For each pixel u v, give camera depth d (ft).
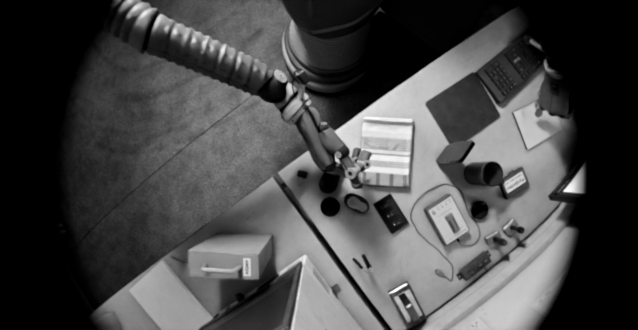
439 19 3.443
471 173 2.437
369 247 2.630
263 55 5.015
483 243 2.608
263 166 5.089
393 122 2.503
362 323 2.659
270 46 5.007
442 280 2.629
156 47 1.342
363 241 2.629
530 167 2.570
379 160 2.553
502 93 2.479
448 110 2.556
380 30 4.957
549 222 2.540
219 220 2.648
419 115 2.576
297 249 2.644
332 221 2.628
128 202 5.167
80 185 5.180
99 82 5.092
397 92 2.572
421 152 2.588
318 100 5.027
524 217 2.590
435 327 2.371
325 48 3.735
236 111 5.062
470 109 2.551
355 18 3.102
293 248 2.644
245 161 5.092
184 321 2.642
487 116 2.549
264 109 5.051
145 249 5.194
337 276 2.646
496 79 2.479
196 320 2.639
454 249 2.615
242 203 2.638
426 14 3.437
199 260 2.028
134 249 5.200
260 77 1.709
